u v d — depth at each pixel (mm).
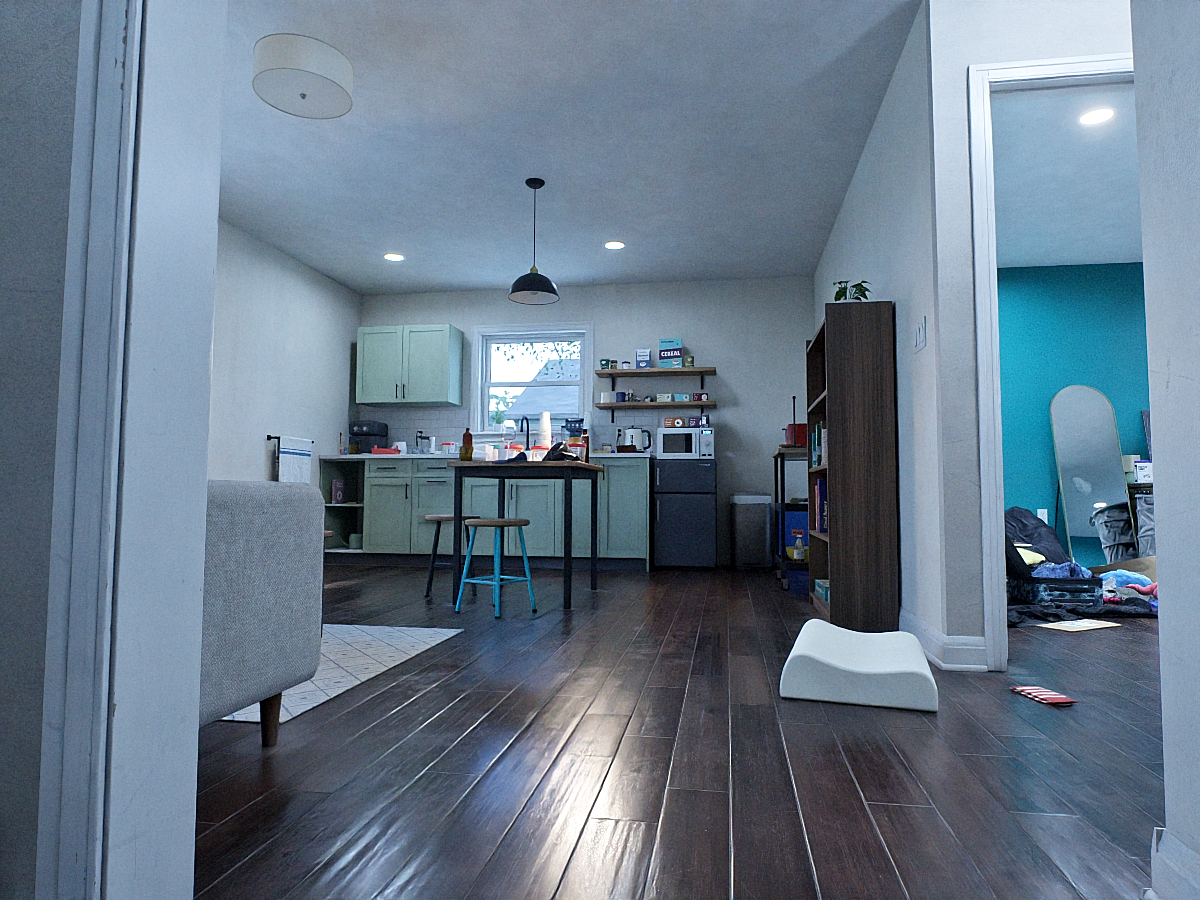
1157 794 1402
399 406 6557
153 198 779
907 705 1960
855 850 1181
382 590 4368
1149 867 1124
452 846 1190
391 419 6601
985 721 1863
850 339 3171
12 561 755
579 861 1143
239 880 1078
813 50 2995
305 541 1665
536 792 1410
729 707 1984
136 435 755
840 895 1047
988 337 2473
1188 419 966
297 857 1149
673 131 3675
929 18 2593
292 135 3726
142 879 757
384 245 5379
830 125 3604
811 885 1074
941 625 2506
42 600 746
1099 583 3743
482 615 3483
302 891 1050
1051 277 5757
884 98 3339
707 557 5518
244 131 3685
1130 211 4653
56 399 758
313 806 1339
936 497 2560
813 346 3791
